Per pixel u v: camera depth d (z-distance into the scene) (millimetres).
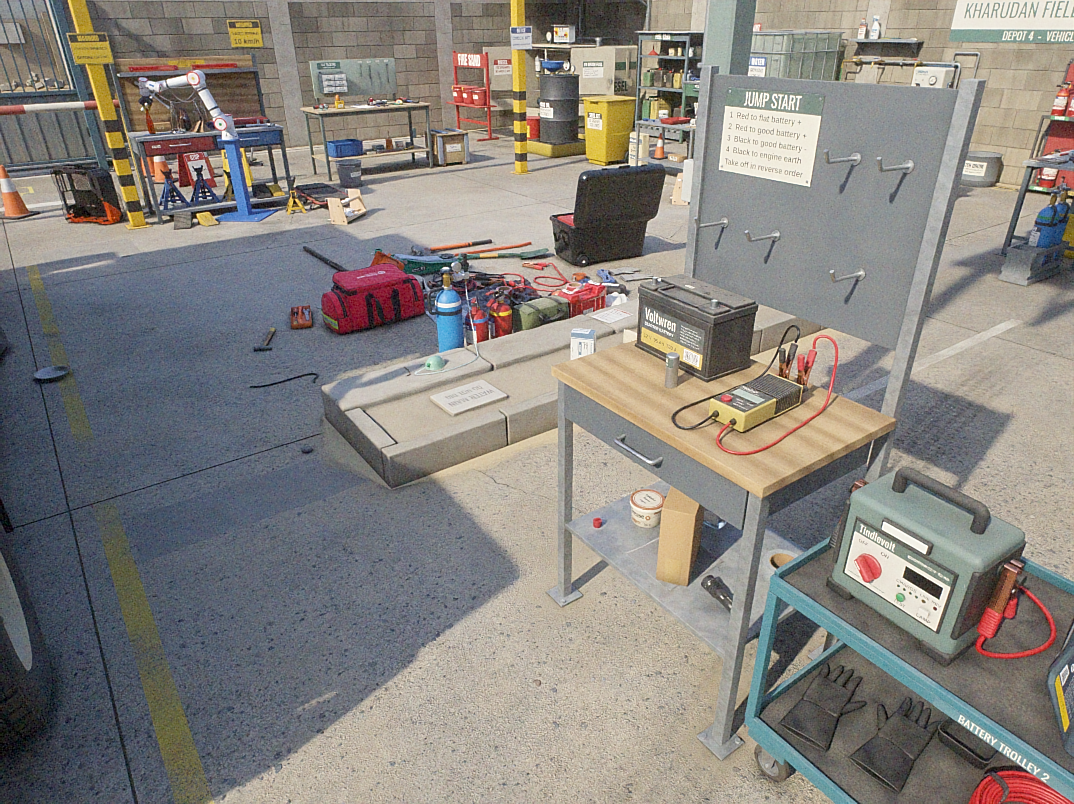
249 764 1916
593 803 1813
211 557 2660
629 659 2219
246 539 2751
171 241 6531
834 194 1757
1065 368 4022
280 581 2543
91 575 2579
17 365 4178
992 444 3315
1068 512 2857
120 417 3614
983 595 1324
